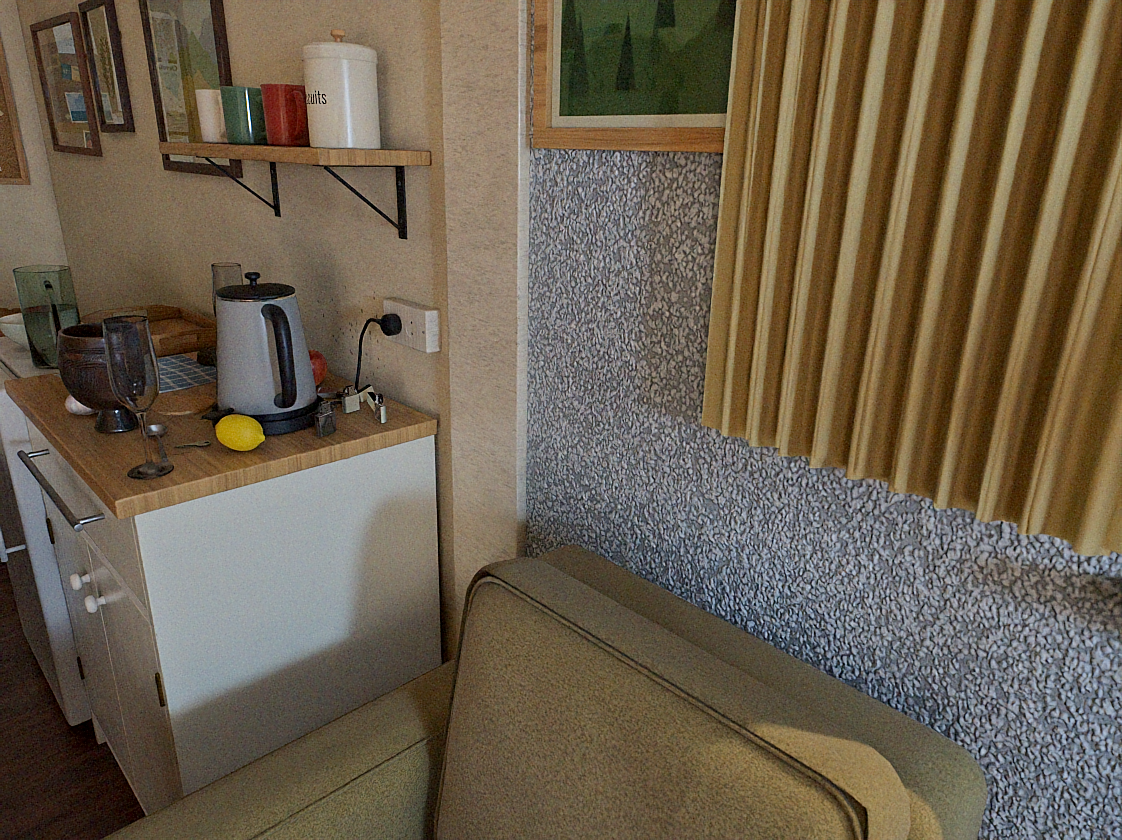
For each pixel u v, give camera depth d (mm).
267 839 850
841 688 771
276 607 1204
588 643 782
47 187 2969
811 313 738
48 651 1730
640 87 878
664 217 900
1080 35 536
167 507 1046
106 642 1389
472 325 1184
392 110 1252
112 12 2060
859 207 670
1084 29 525
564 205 1012
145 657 1166
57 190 2941
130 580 1125
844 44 655
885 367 694
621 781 721
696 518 965
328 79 1120
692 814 657
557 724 771
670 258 906
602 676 749
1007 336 625
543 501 1185
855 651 840
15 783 1653
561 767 770
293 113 1285
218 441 1198
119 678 1372
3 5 2747
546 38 952
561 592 842
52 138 2745
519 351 1121
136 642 1191
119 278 2601
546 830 793
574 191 996
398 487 1305
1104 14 523
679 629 858
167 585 1075
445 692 1050
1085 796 701
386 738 969
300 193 1542
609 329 1002
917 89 612
